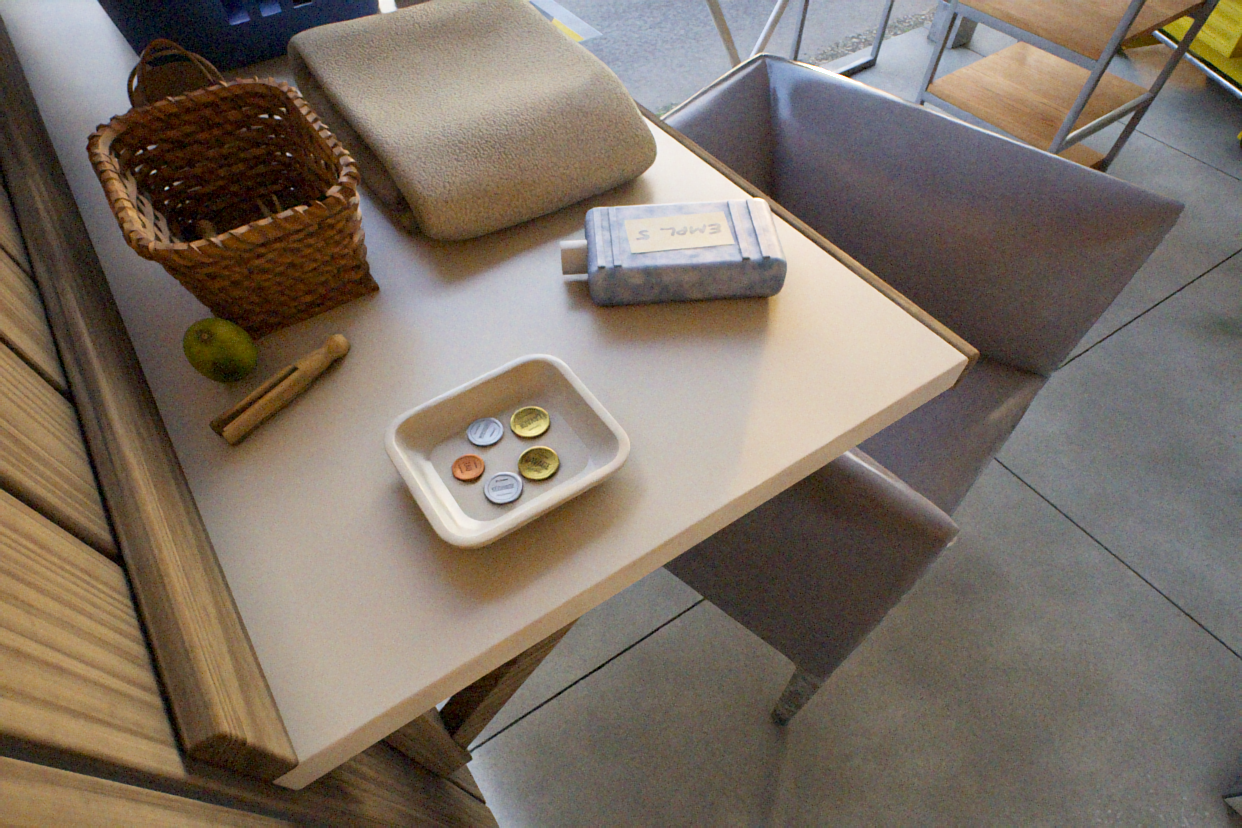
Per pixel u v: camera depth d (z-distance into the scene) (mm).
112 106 639
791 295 481
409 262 508
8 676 187
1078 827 1106
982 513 1433
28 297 373
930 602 1325
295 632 349
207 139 496
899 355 448
